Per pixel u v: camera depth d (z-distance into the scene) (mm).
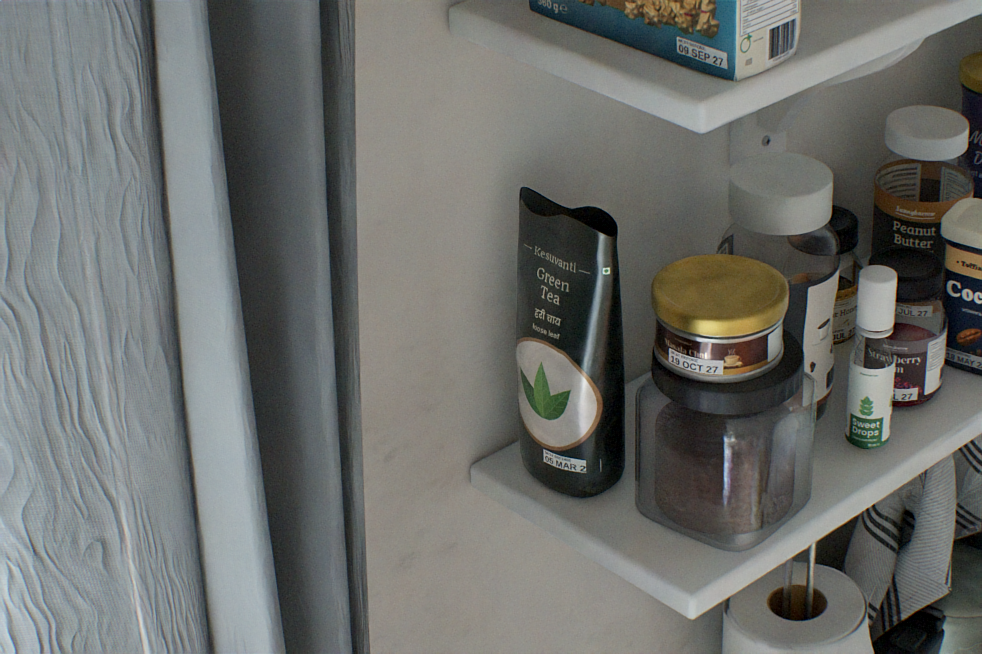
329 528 992
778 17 1061
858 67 1291
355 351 952
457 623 1377
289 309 946
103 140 869
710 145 1376
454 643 1382
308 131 892
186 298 912
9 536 964
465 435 1314
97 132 867
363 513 992
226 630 1012
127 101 860
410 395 1267
